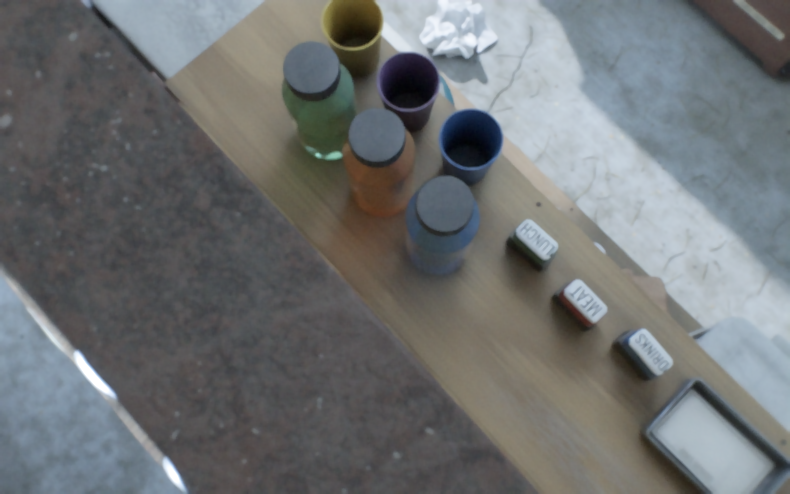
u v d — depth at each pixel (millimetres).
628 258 1804
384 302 1022
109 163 290
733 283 2596
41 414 2524
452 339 1010
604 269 1029
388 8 2833
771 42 2618
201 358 273
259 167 1065
